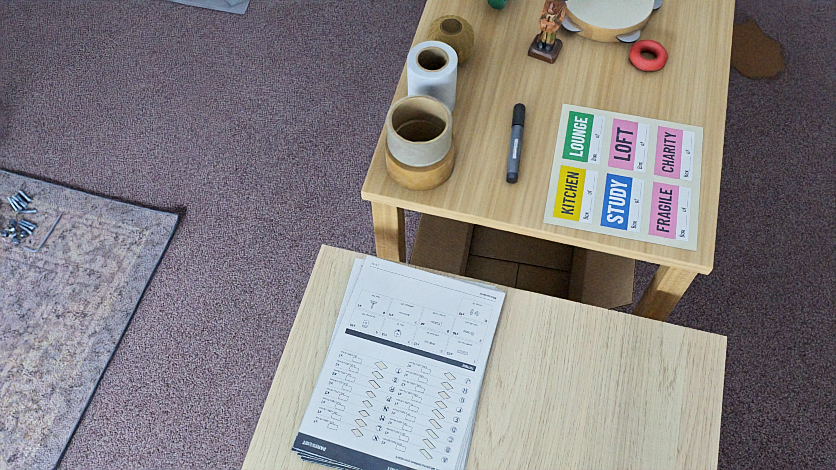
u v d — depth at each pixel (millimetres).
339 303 1148
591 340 1117
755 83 2157
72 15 2296
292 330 1128
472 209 1128
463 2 1324
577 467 1032
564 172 1156
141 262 1892
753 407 1719
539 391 1082
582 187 1143
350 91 2151
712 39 1282
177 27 2269
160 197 1990
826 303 1838
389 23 2271
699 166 1160
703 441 1047
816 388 1738
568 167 1160
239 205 1977
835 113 2106
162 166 2035
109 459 1672
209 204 1979
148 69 2194
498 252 1895
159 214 1953
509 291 1155
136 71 2190
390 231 1246
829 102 2125
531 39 1283
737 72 2176
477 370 1087
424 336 1112
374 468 1024
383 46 2228
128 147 2065
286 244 1922
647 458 1037
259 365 1773
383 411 1060
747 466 1657
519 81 1241
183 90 2156
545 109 1214
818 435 1688
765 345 1788
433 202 1134
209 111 2121
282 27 2266
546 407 1071
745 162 2031
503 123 1201
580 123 1199
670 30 1291
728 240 1920
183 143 2070
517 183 1149
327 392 1073
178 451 1680
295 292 1860
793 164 2027
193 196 1990
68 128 2097
